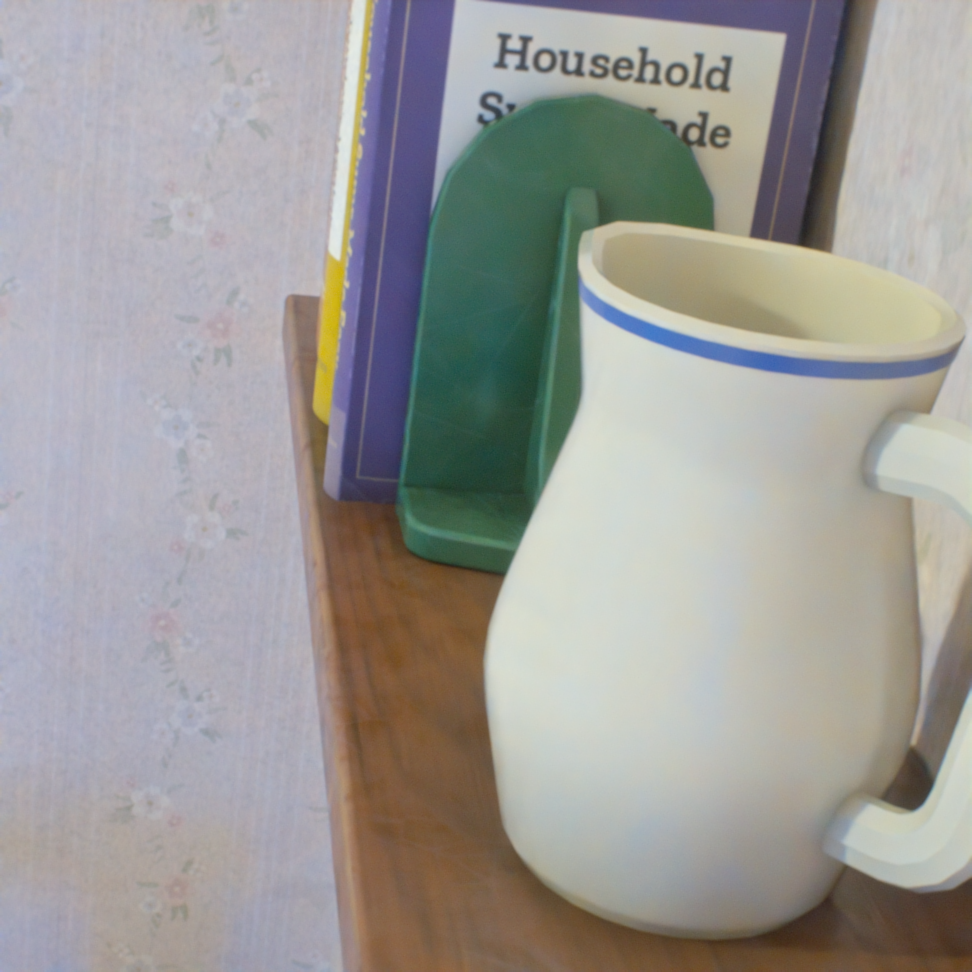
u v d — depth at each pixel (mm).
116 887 1702
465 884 373
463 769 414
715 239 382
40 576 1577
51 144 1441
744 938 367
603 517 344
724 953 362
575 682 347
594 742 346
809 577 335
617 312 332
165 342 1512
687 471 334
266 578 1603
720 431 328
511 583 369
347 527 528
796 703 339
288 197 1479
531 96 506
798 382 321
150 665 1621
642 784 344
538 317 522
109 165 1452
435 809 397
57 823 1670
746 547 333
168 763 1660
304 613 1620
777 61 511
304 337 682
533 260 516
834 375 320
